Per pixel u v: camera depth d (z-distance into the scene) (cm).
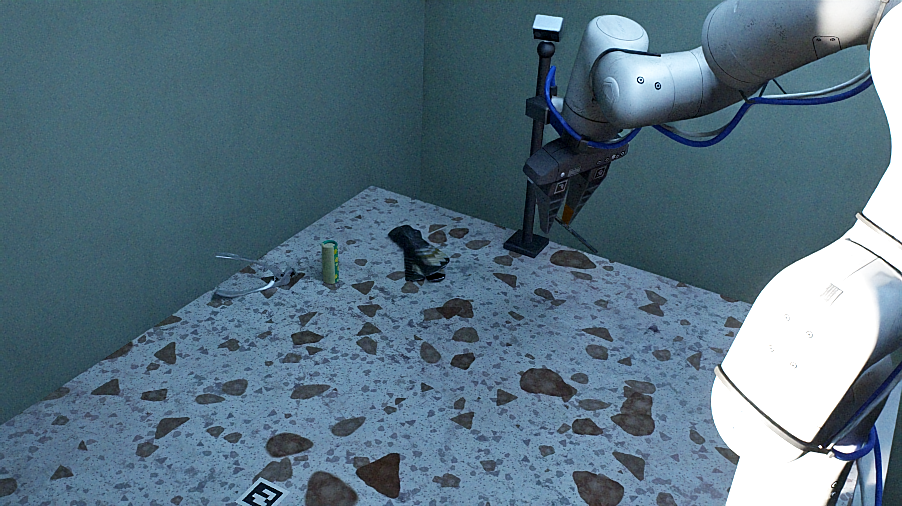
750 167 161.8
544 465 101.4
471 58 181.1
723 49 75.5
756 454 70.0
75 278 118.4
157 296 134.0
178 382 111.3
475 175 194.2
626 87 87.7
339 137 166.6
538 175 102.6
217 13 127.8
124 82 116.0
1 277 107.7
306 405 108.6
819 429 65.9
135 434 102.8
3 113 101.4
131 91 117.5
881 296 61.1
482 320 126.3
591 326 126.2
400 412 108.3
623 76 88.1
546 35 125.1
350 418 106.9
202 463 99.3
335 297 129.8
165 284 134.8
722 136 88.1
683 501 97.5
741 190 164.7
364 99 170.6
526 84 177.4
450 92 187.5
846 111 148.9
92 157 114.9
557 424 107.7
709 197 168.6
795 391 64.7
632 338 124.1
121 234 123.5
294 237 144.6
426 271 135.3
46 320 116.0
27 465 97.8
